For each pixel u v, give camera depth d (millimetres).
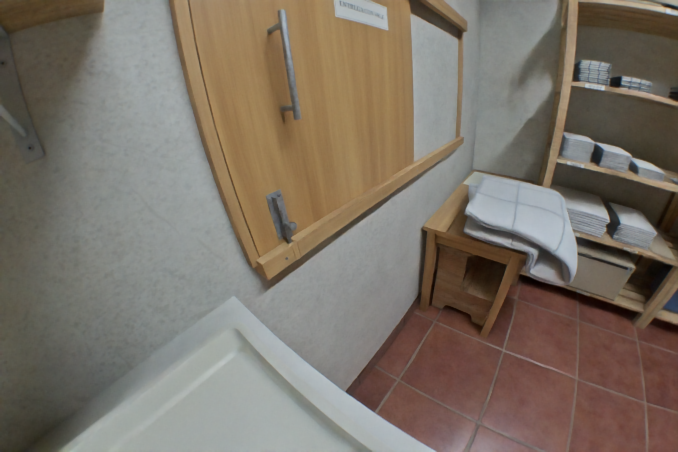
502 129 1438
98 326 220
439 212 1163
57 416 159
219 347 278
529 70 1149
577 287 1171
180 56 226
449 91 980
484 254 967
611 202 1164
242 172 341
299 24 327
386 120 610
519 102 1284
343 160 520
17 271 132
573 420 706
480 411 853
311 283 576
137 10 166
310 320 611
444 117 1001
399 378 1050
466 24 860
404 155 741
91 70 156
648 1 413
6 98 90
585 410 721
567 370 907
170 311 309
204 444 188
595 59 882
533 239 773
